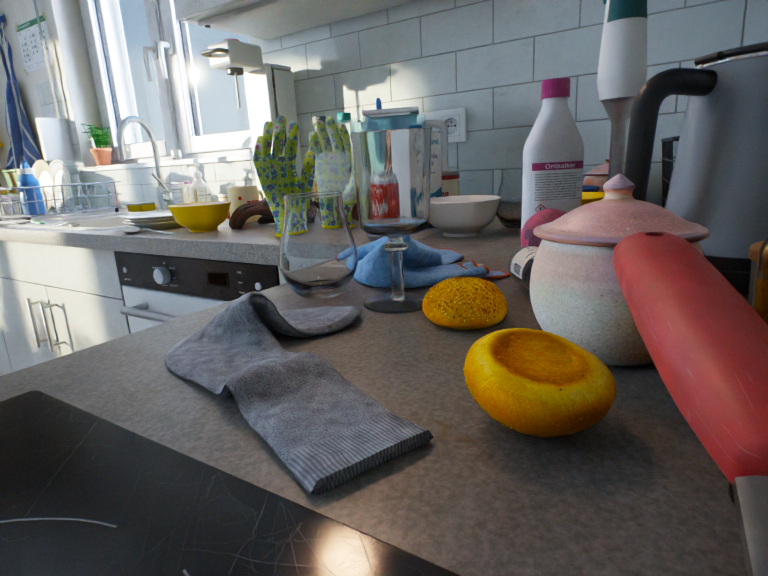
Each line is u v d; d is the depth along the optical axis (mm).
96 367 377
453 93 1307
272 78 1508
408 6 1319
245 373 299
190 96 2061
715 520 189
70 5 2289
